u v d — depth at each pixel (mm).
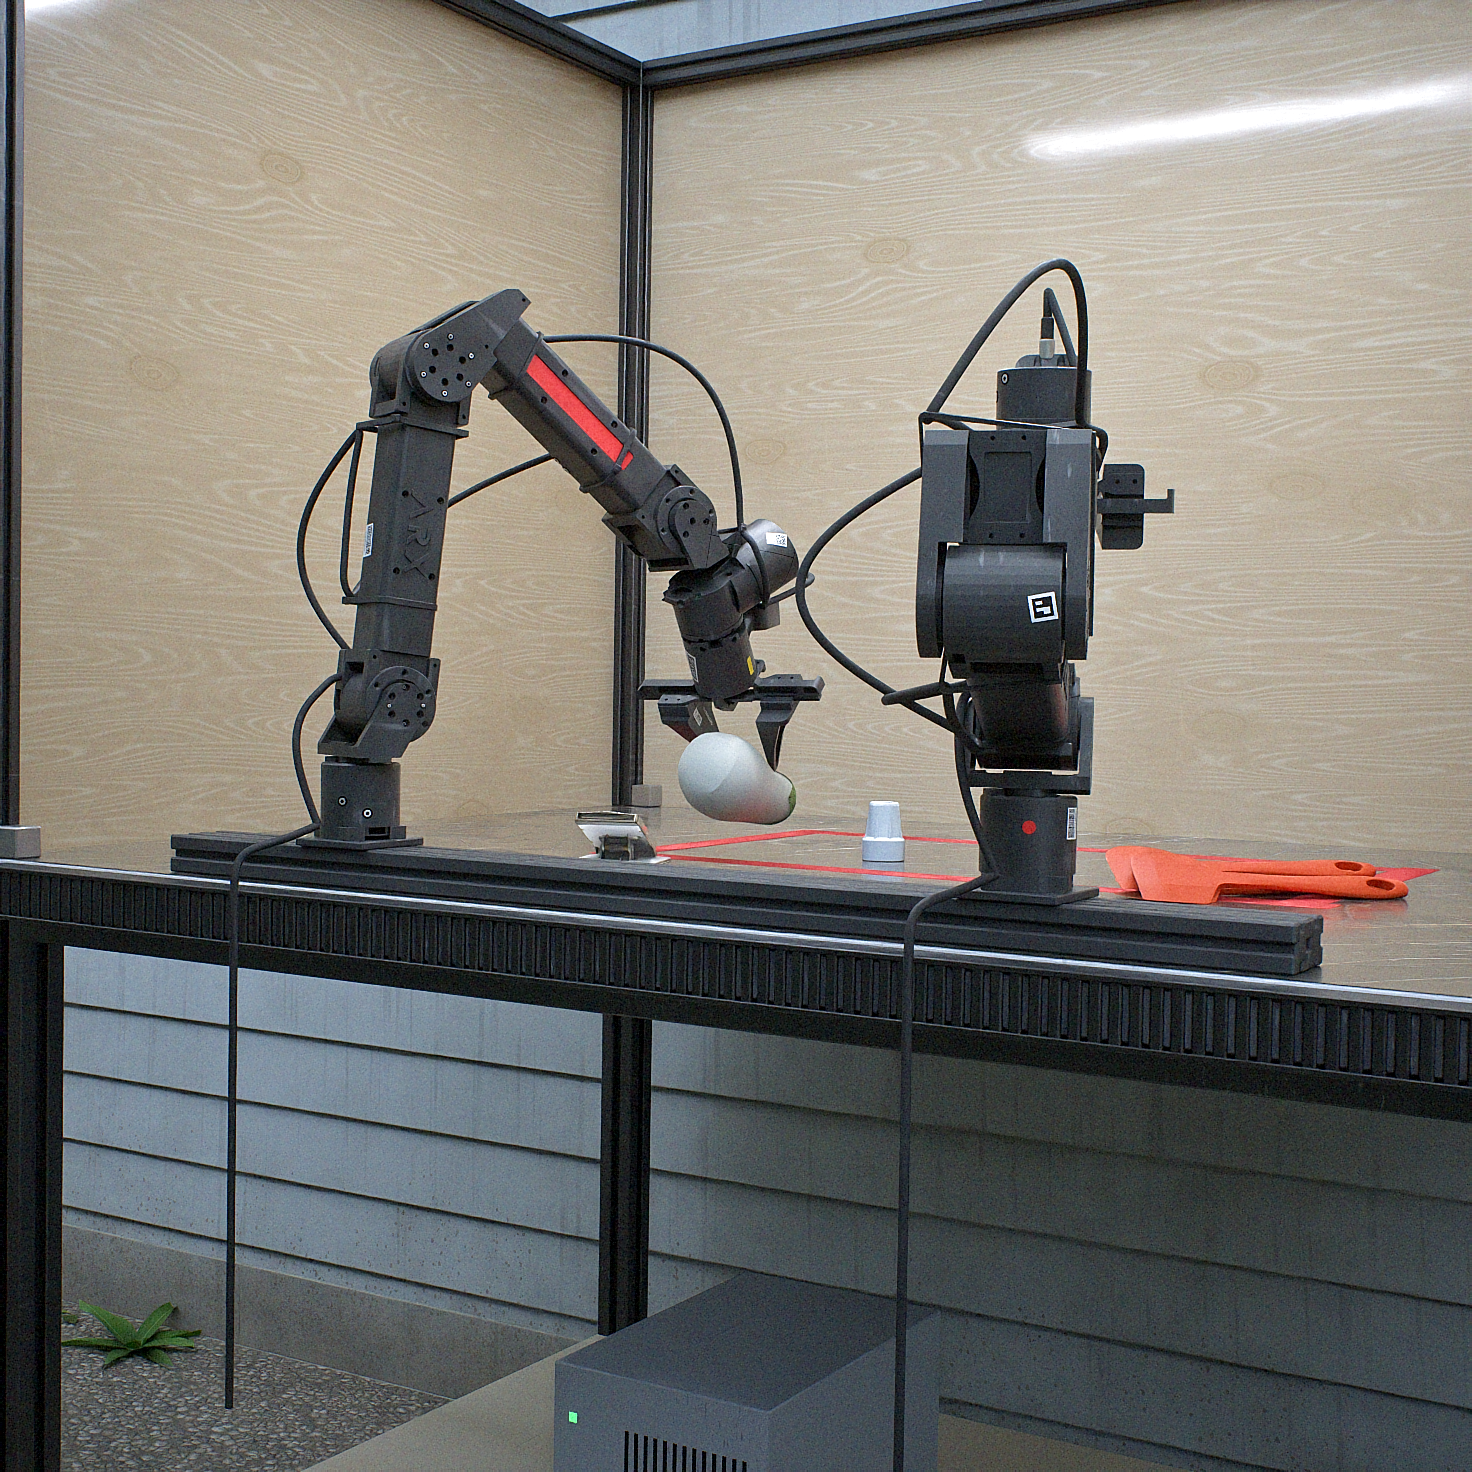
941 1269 2541
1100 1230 2427
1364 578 2076
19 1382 1725
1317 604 2102
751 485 2466
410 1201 2981
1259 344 2130
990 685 1050
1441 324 2032
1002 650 1003
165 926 1562
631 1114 2511
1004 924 1237
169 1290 3247
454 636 2276
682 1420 1697
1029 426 1024
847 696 2400
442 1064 2960
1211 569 2162
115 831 1867
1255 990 1106
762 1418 1655
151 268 1883
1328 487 2094
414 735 1540
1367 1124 2268
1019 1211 2481
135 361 1870
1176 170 2175
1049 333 1374
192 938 1544
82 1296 3353
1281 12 2112
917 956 1218
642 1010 1373
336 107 2087
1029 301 2268
